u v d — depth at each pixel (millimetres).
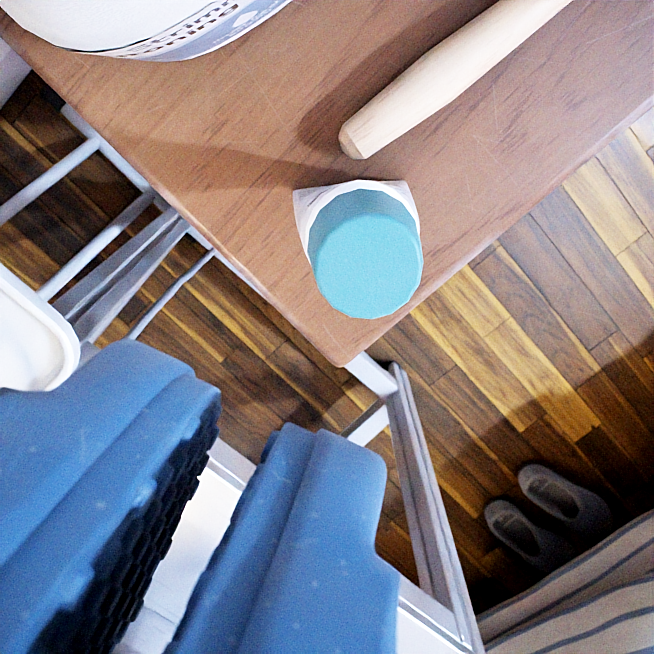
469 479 1354
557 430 1303
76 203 1099
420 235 245
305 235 155
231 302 1178
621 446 1320
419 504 815
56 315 259
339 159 233
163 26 136
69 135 1050
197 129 228
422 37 216
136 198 1095
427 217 242
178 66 219
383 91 213
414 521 799
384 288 134
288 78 221
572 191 1094
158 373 50
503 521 1386
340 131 220
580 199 1100
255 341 1212
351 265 131
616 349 1224
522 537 1407
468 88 223
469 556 1446
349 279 133
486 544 1431
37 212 1104
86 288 558
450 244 247
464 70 204
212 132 229
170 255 1139
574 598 1058
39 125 1043
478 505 1384
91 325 521
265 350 1221
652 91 224
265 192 238
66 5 110
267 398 1266
